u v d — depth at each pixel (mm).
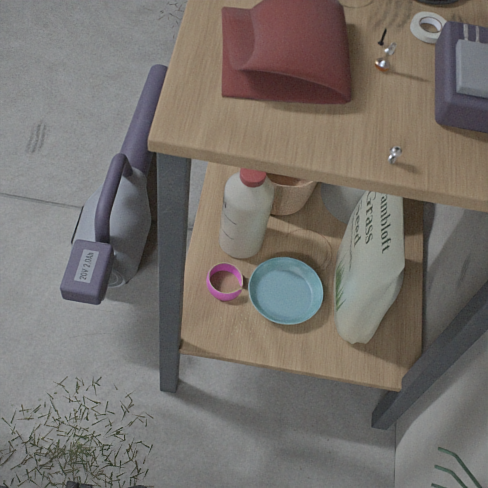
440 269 1368
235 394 1477
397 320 1364
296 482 1396
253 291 1348
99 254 1355
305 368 1291
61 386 1444
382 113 791
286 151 747
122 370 1477
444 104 763
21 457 1363
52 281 1566
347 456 1435
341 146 759
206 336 1302
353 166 747
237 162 747
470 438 1059
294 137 759
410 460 1338
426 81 826
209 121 757
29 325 1506
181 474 1380
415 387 1242
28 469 1353
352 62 829
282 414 1466
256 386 1491
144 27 2016
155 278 1599
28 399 1423
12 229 1624
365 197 1223
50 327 1509
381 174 745
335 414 1478
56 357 1475
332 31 793
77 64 1913
